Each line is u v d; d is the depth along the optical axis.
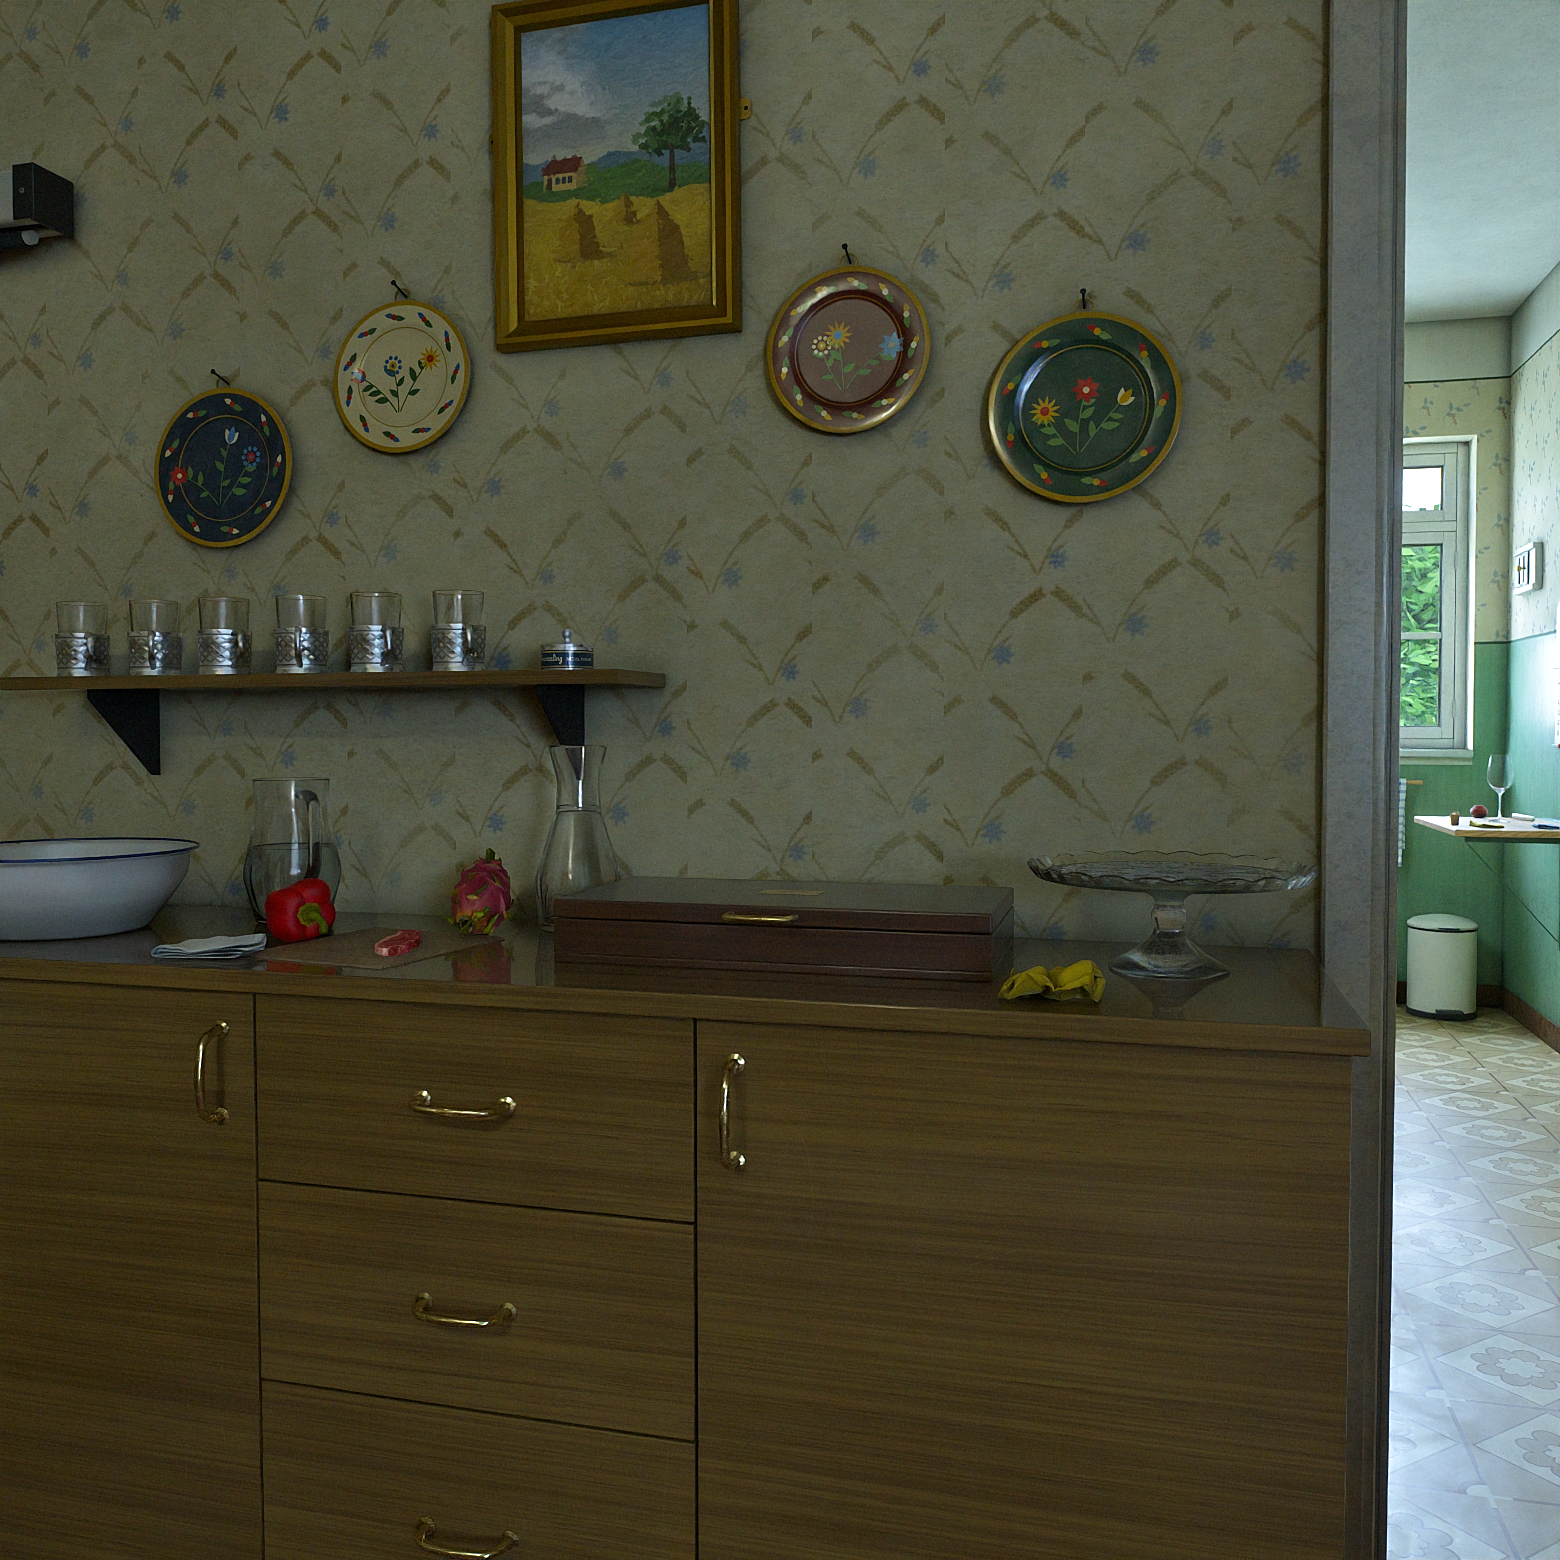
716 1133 1.321
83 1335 1.527
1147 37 1.612
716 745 1.780
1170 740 1.629
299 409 1.928
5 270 2.054
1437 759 5.422
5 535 2.069
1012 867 1.683
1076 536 1.651
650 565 1.796
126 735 1.939
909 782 1.714
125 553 2.012
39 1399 1.546
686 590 1.784
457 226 1.855
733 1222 1.319
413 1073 1.407
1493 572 5.347
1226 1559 1.207
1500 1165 3.444
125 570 2.013
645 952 1.467
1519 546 5.171
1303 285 1.575
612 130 1.781
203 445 1.959
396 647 1.785
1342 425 1.552
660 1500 1.349
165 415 1.987
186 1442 1.495
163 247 1.979
